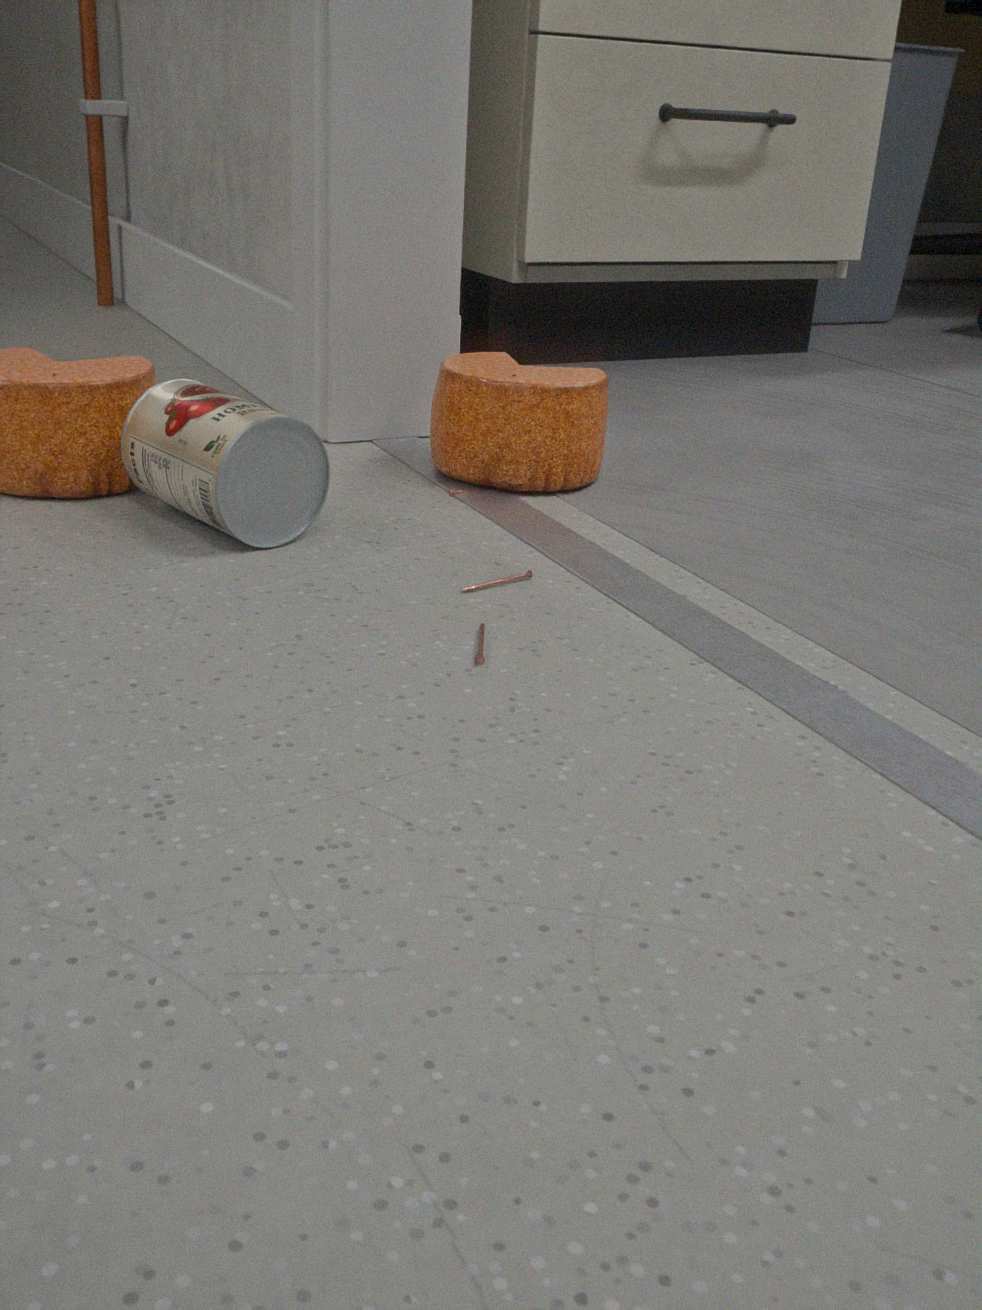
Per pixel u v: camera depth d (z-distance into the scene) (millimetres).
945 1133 359
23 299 1570
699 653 663
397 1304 300
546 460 897
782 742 577
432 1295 302
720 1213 329
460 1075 371
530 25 1169
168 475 779
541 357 1358
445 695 603
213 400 782
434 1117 355
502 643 664
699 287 1413
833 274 1432
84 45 1441
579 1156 345
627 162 1246
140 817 490
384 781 525
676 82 1238
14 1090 356
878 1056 387
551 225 1235
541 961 421
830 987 417
